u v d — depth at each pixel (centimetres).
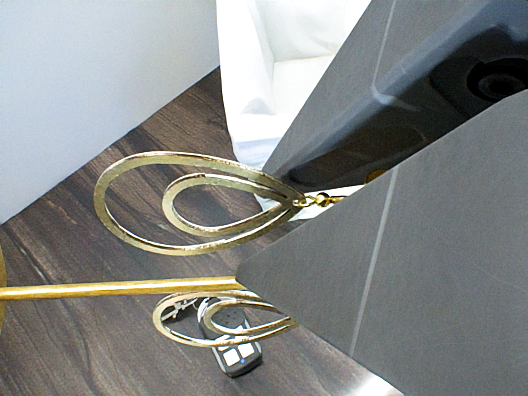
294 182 9.0
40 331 44.2
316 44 54.6
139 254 47.4
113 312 44.4
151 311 44.0
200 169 52.2
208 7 54.3
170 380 40.5
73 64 46.7
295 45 53.5
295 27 52.3
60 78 46.6
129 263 47.0
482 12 5.3
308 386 38.9
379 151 7.9
